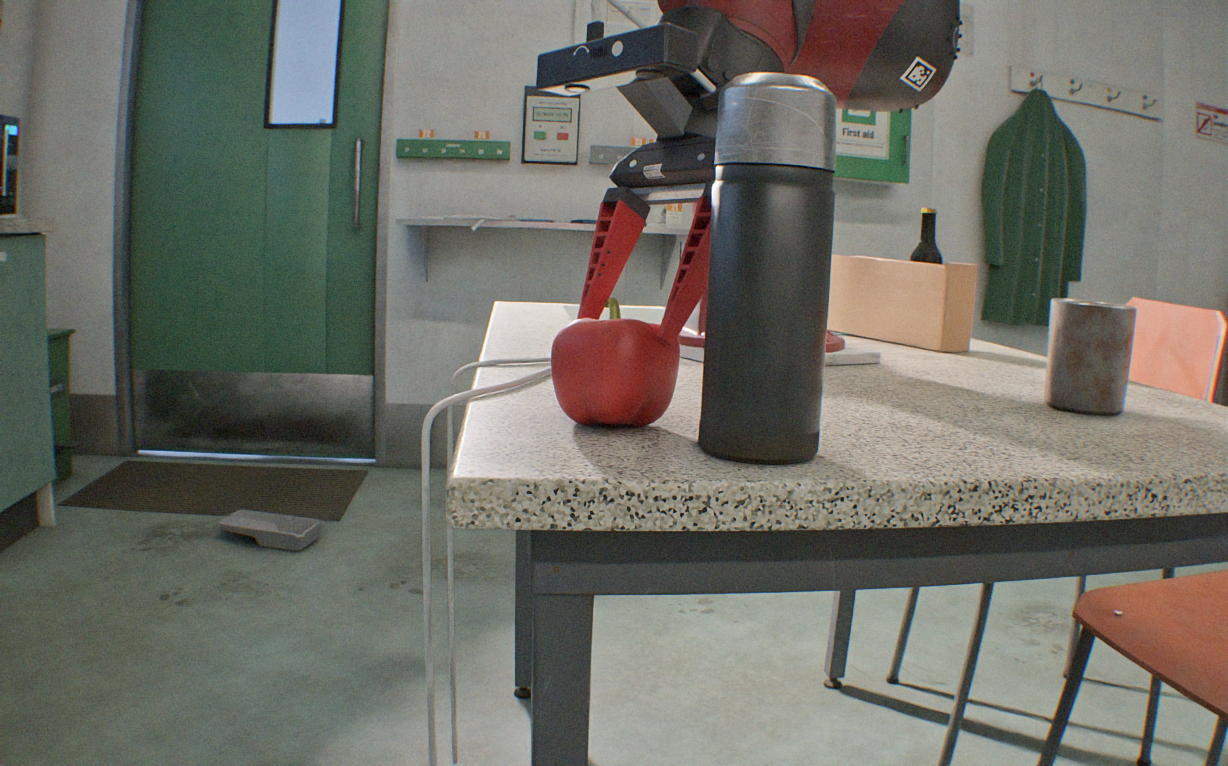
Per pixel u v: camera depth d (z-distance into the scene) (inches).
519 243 127.75
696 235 23.25
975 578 21.71
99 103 116.56
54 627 68.19
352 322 129.03
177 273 124.57
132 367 125.80
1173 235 140.18
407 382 128.97
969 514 19.66
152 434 127.71
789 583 21.08
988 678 70.59
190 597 78.72
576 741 21.21
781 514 19.08
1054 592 89.77
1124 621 39.03
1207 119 137.45
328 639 73.50
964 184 134.11
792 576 21.05
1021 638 78.41
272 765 53.75
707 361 20.96
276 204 124.92
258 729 57.91
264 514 98.79
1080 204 132.17
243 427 129.35
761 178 19.47
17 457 82.94
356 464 130.98
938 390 32.63
